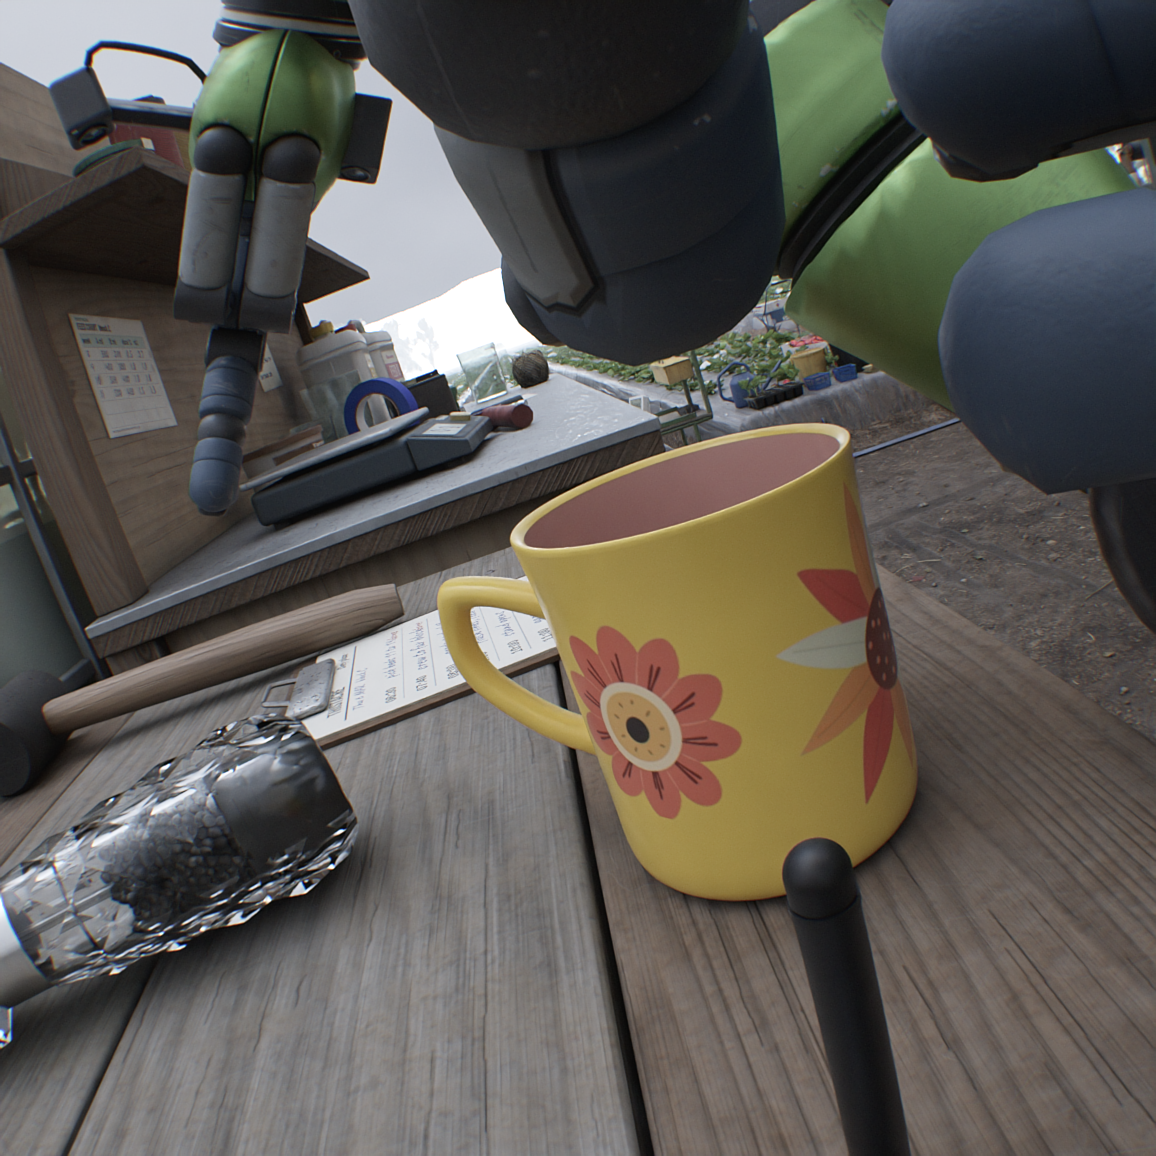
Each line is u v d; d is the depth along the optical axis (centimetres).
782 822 19.4
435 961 22.6
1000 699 25.2
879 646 19.9
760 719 18.7
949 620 31.5
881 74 16.3
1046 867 17.8
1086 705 23.0
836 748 19.2
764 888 20.1
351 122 27.9
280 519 89.4
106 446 85.4
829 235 18.3
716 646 18.2
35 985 22.5
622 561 18.0
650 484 25.5
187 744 48.0
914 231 16.4
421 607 59.8
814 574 18.3
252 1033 21.4
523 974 21.1
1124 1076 11.8
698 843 20.2
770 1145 13.8
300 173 24.9
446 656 46.5
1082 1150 10.9
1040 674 25.6
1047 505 252.0
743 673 18.4
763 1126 14.3
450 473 84.0
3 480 75.7
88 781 47.3
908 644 31.0
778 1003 17.3
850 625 19.1
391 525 74.4
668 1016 18.1
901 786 20.7
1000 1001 14.9
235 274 29.7
